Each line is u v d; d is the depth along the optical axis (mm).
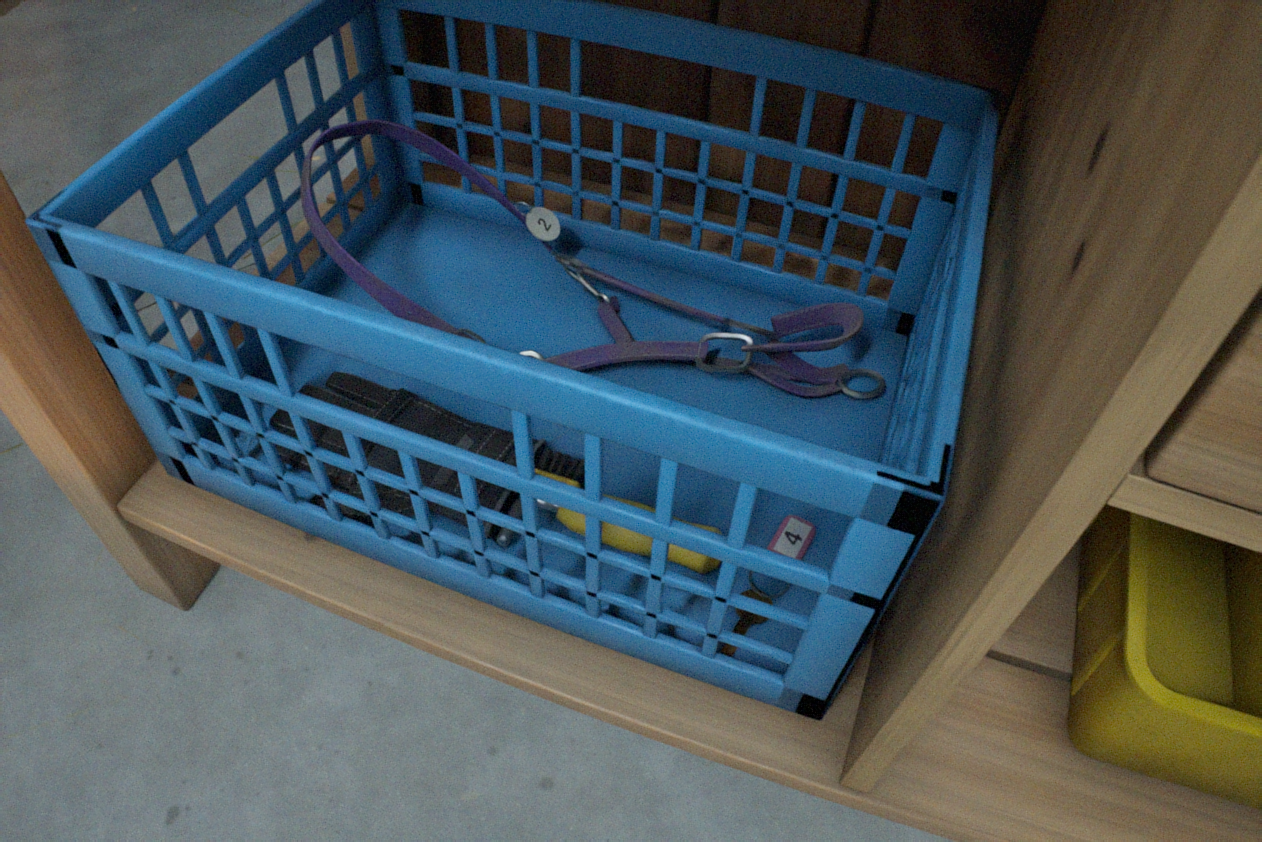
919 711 401
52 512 791
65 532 778
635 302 750
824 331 734
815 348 641
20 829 603
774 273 740
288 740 665
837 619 433
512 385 390
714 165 825
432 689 699
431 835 624
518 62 816
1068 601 582
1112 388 235
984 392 442
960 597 352
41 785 626
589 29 629
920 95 573
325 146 693
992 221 593
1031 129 517
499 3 637
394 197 816
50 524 782
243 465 567
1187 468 237
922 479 348
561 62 800
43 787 625
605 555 473
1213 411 220
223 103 556
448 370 399
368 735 671
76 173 1154
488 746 670
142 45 1403
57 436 541
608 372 697
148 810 621
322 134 645
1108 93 330
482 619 567
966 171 595
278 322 422
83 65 1361
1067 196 363
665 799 648
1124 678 443
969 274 431
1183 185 216
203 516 609
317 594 574
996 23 630
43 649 700
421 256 782
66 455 560
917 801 495
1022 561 297
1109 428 241
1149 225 238
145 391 542
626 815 639
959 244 481
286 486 561
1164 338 213
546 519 608
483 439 631
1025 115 560
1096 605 530
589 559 481
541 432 657
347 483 610
